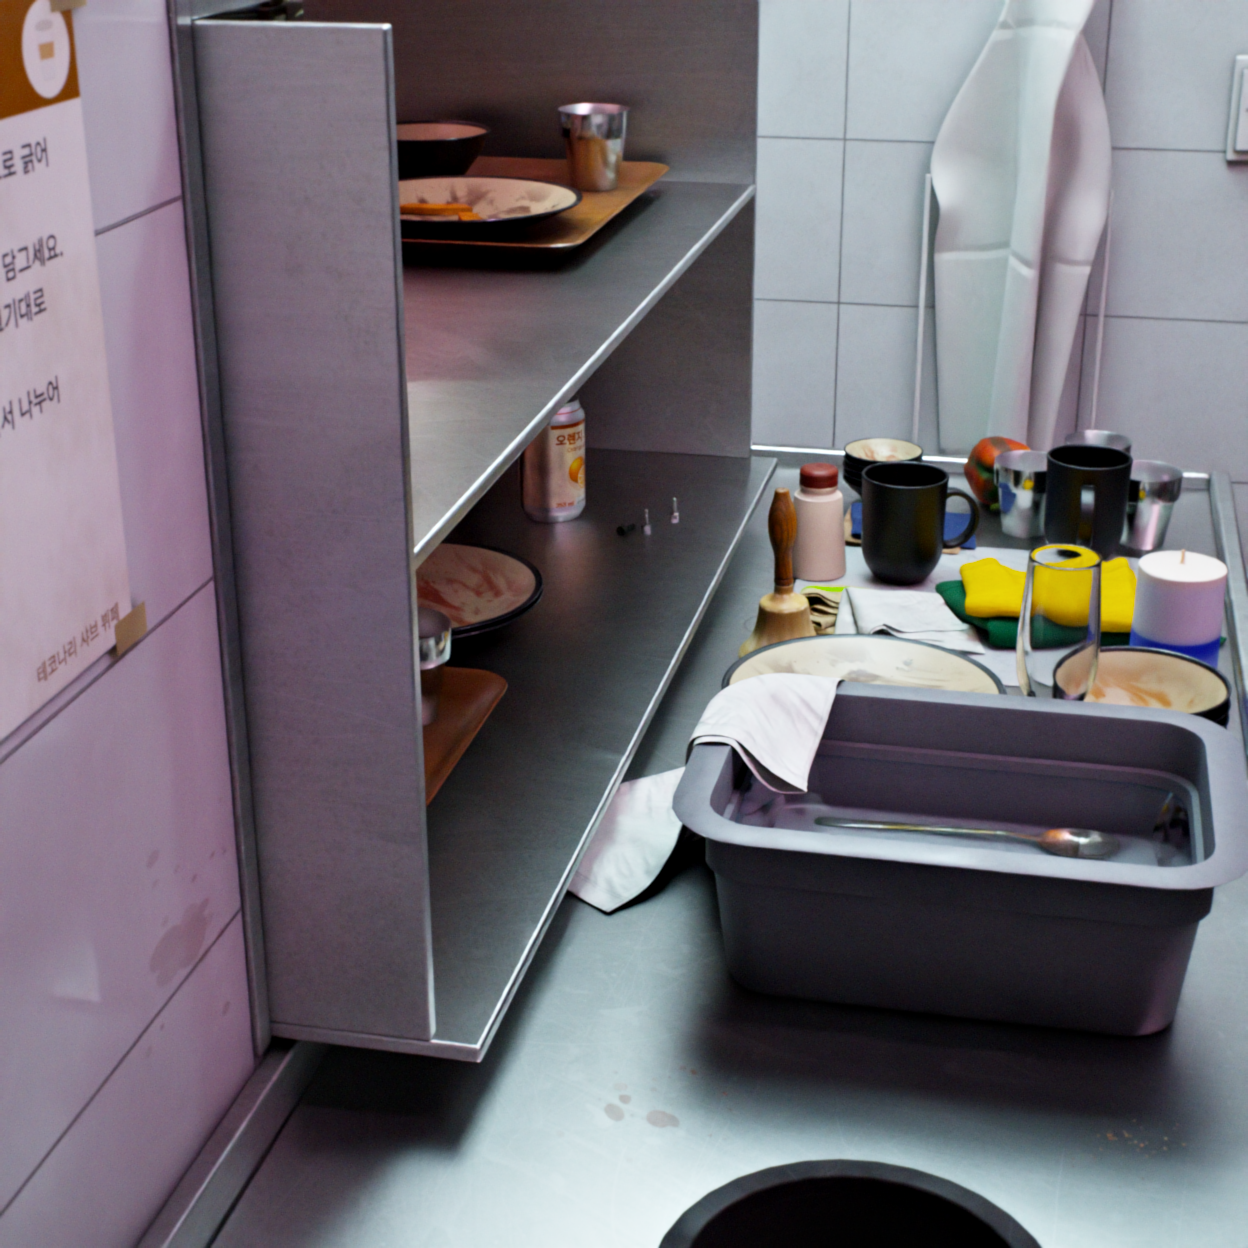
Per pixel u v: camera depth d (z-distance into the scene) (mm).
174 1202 1072
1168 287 2438
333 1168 1156
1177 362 2468
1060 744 1427
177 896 1063
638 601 1830
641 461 2217
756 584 2015
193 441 1039
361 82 983
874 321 2528
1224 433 2487
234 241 1027
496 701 1570
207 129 1008
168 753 1038
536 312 1587
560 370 1426
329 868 1153
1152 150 2384
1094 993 1264
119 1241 1026
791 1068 1247
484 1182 1145
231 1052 1154
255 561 1091
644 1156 1166
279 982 1189
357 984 1178
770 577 2033
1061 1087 1228
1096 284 2454
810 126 2458
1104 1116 1201
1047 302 2407
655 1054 1261
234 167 1013
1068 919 1243
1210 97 2350
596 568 1909
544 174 2105
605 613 1804
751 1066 1249
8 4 821
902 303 2512
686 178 2128
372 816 1134
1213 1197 1132
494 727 1582
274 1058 1195
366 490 1062
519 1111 1206
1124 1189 1138
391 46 982
